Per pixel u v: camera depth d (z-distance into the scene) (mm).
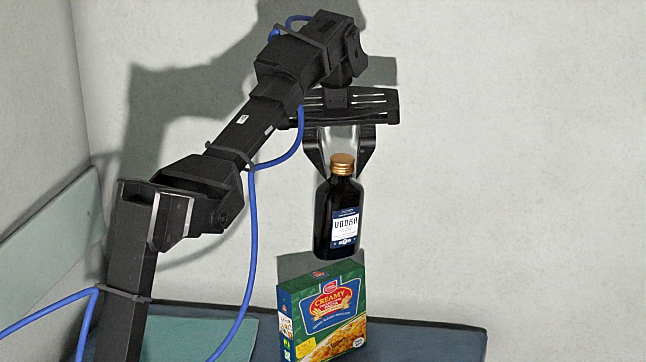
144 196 1004
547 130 1465
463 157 1510
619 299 1537
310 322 1456
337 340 1498
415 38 1460
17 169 1437
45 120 1507
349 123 1266
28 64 1451
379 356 1507
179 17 1530
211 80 1557
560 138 1465
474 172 1515
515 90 1454
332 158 1318
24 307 1446
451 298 1602
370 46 1479
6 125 1402
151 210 969
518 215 1524
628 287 1527
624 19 1382
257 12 1499
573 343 1583
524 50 1430
